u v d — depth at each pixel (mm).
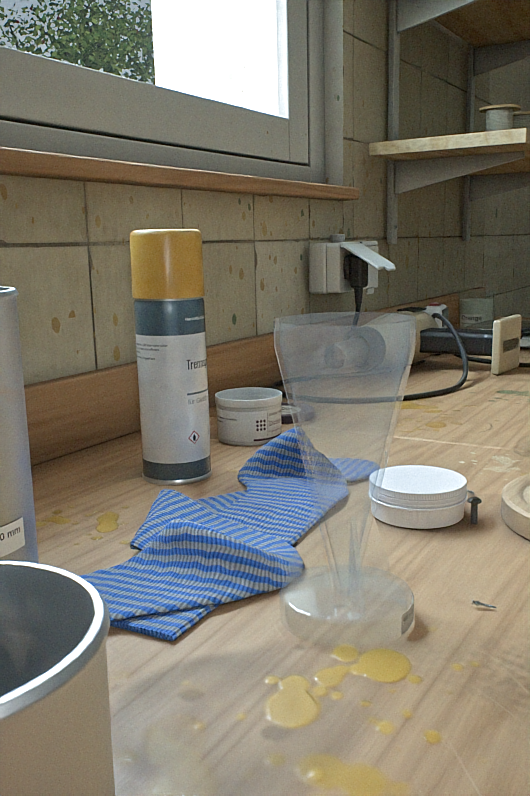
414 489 519
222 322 966
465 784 278
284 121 1118
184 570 433
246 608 412
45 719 124
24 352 699
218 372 924
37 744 123
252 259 1014
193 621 393
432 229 1595
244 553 429
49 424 699
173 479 624
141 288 601
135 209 811
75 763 131
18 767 121
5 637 172
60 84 753
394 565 462
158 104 878
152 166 784
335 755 294
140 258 596
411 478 543
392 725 311
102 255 774
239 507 543
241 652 369
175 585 423
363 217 1300
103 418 759
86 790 135
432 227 1594
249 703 328
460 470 647
